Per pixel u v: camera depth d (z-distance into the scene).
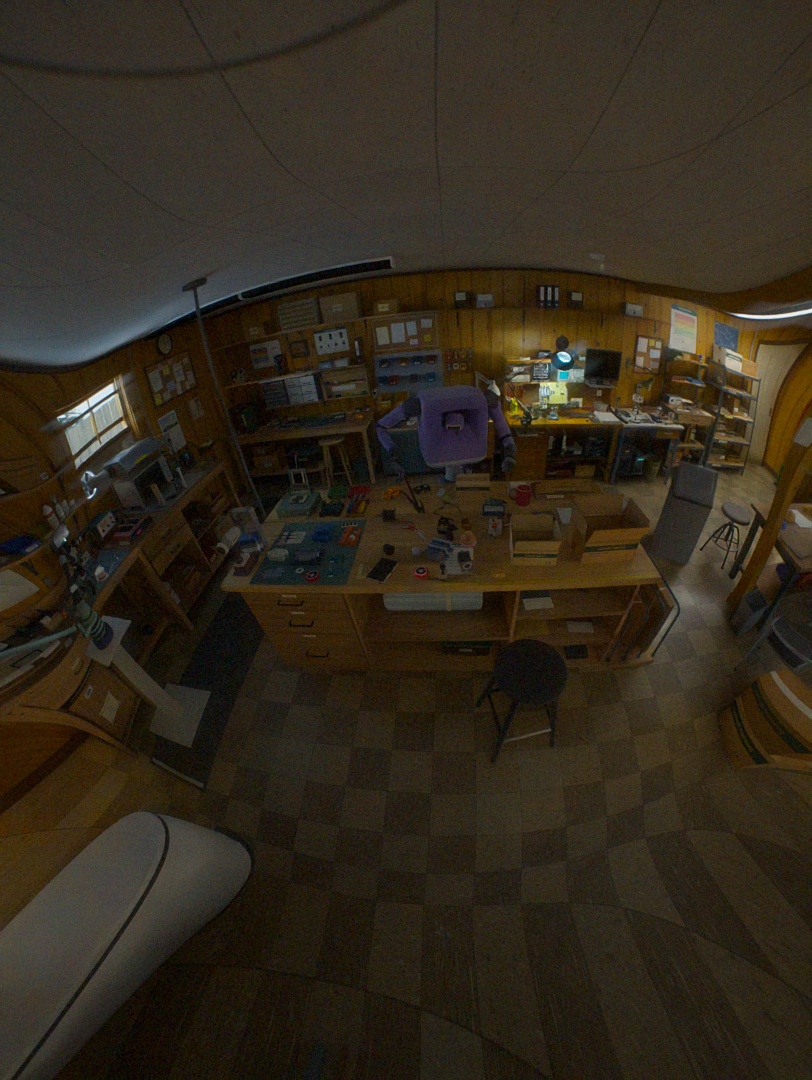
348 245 1.393
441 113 0.317
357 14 0.249
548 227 1.101
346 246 1.410
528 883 0.962
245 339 3.541
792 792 1.029
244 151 0.336
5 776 1.228
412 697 1.918
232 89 0.282
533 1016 0.731
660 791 1.195
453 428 1.945
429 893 0.985
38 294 0.641
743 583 1.918
